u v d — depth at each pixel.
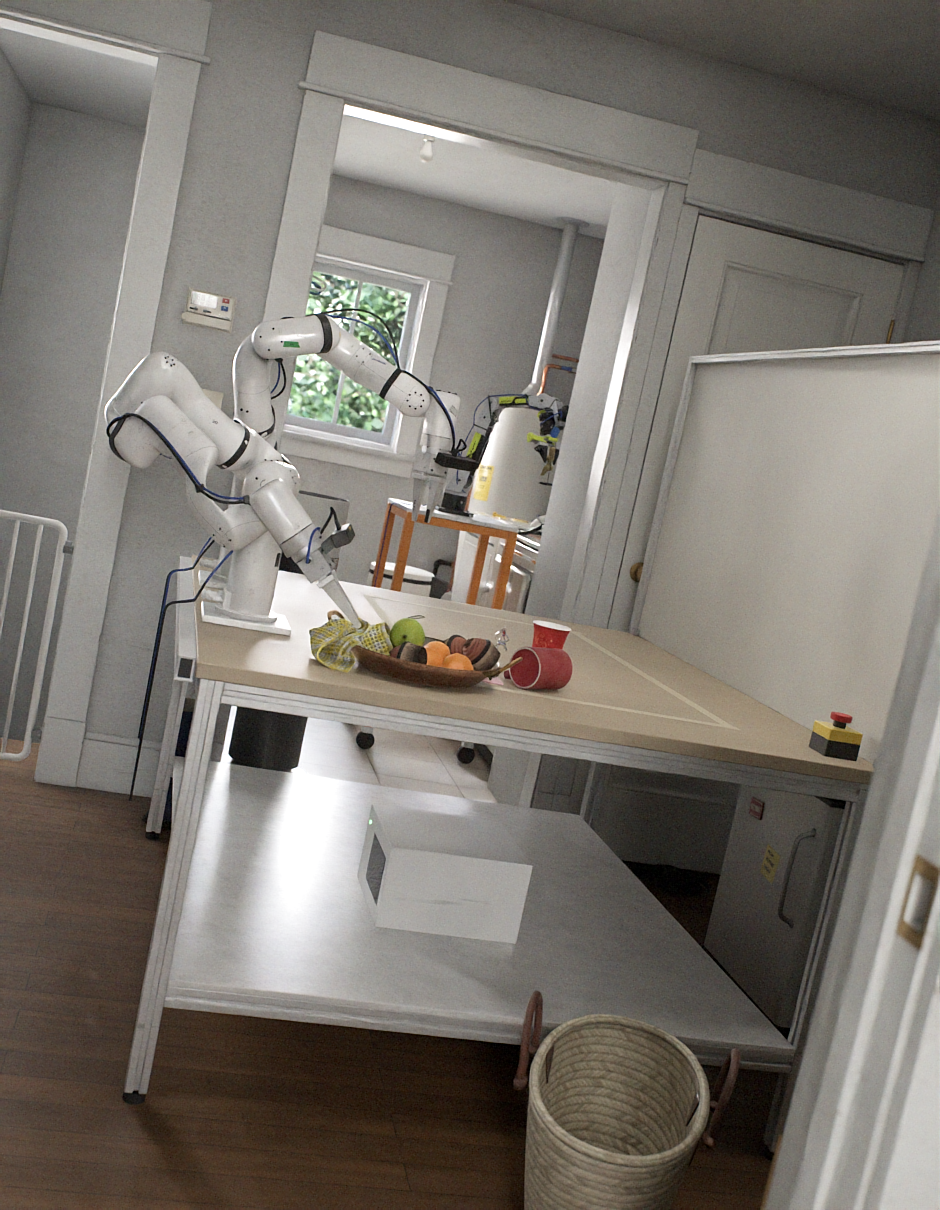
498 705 2.369
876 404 2.776
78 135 6.958
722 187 4.052
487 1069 2.722
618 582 4.213
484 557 5.562
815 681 2.822
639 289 4.113
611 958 2.828
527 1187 2.040
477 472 7.250
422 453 3.165
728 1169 2.516
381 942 2.657
